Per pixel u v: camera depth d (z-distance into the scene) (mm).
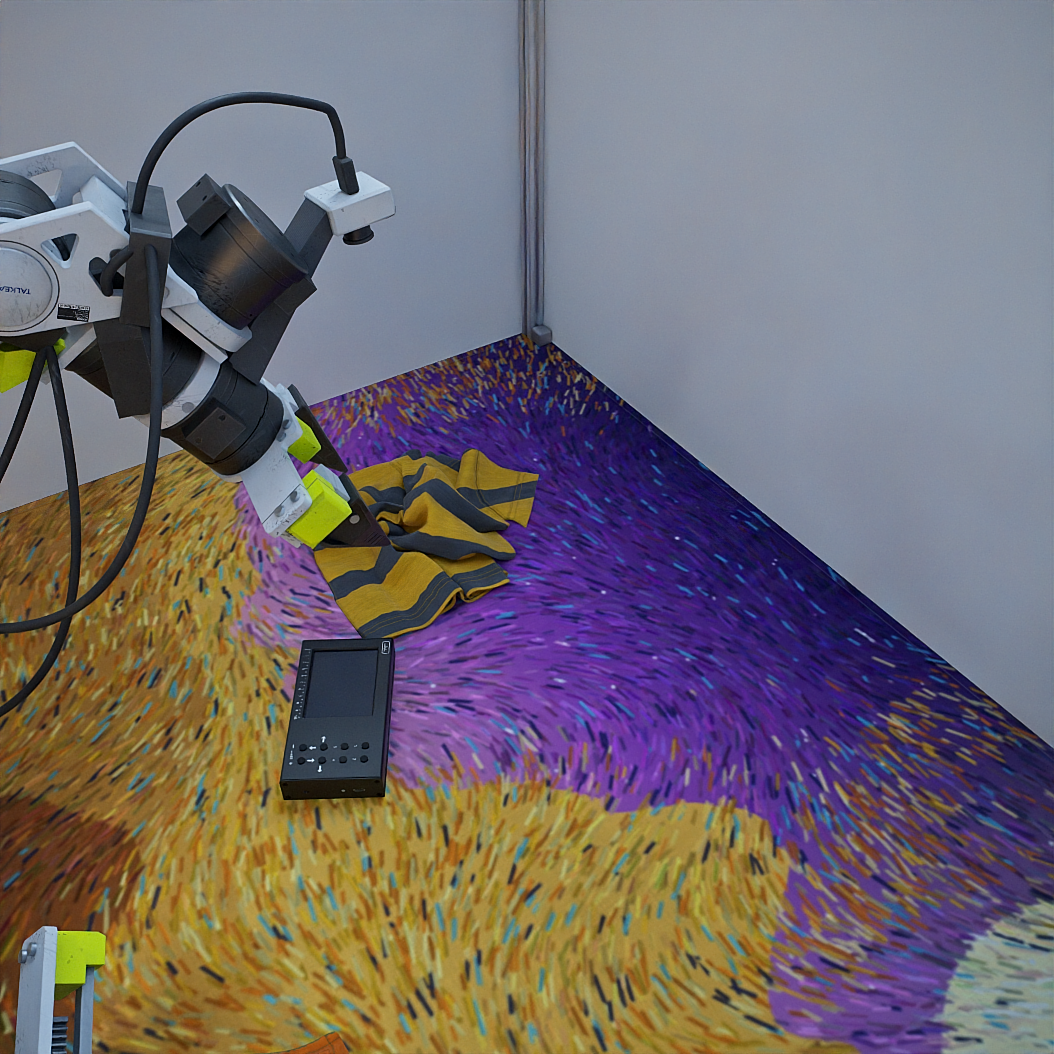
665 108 960
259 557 1014
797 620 951
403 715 872
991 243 723
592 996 697
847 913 740
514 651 924
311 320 1139
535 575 995
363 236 562
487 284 1244
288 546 1026
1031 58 649
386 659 885
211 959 716
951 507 844
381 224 1120
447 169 1126
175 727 863
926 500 864
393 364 1234
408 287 1184
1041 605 802
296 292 537
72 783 822
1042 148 665
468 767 834
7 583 988
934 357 803
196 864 770
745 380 1008
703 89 909
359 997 697
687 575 995
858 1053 668
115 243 456
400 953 720
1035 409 742
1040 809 802
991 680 876
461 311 1245
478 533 994
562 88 1085
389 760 839
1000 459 785
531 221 1202
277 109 988
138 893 752
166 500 1078
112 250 458
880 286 822
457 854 776
